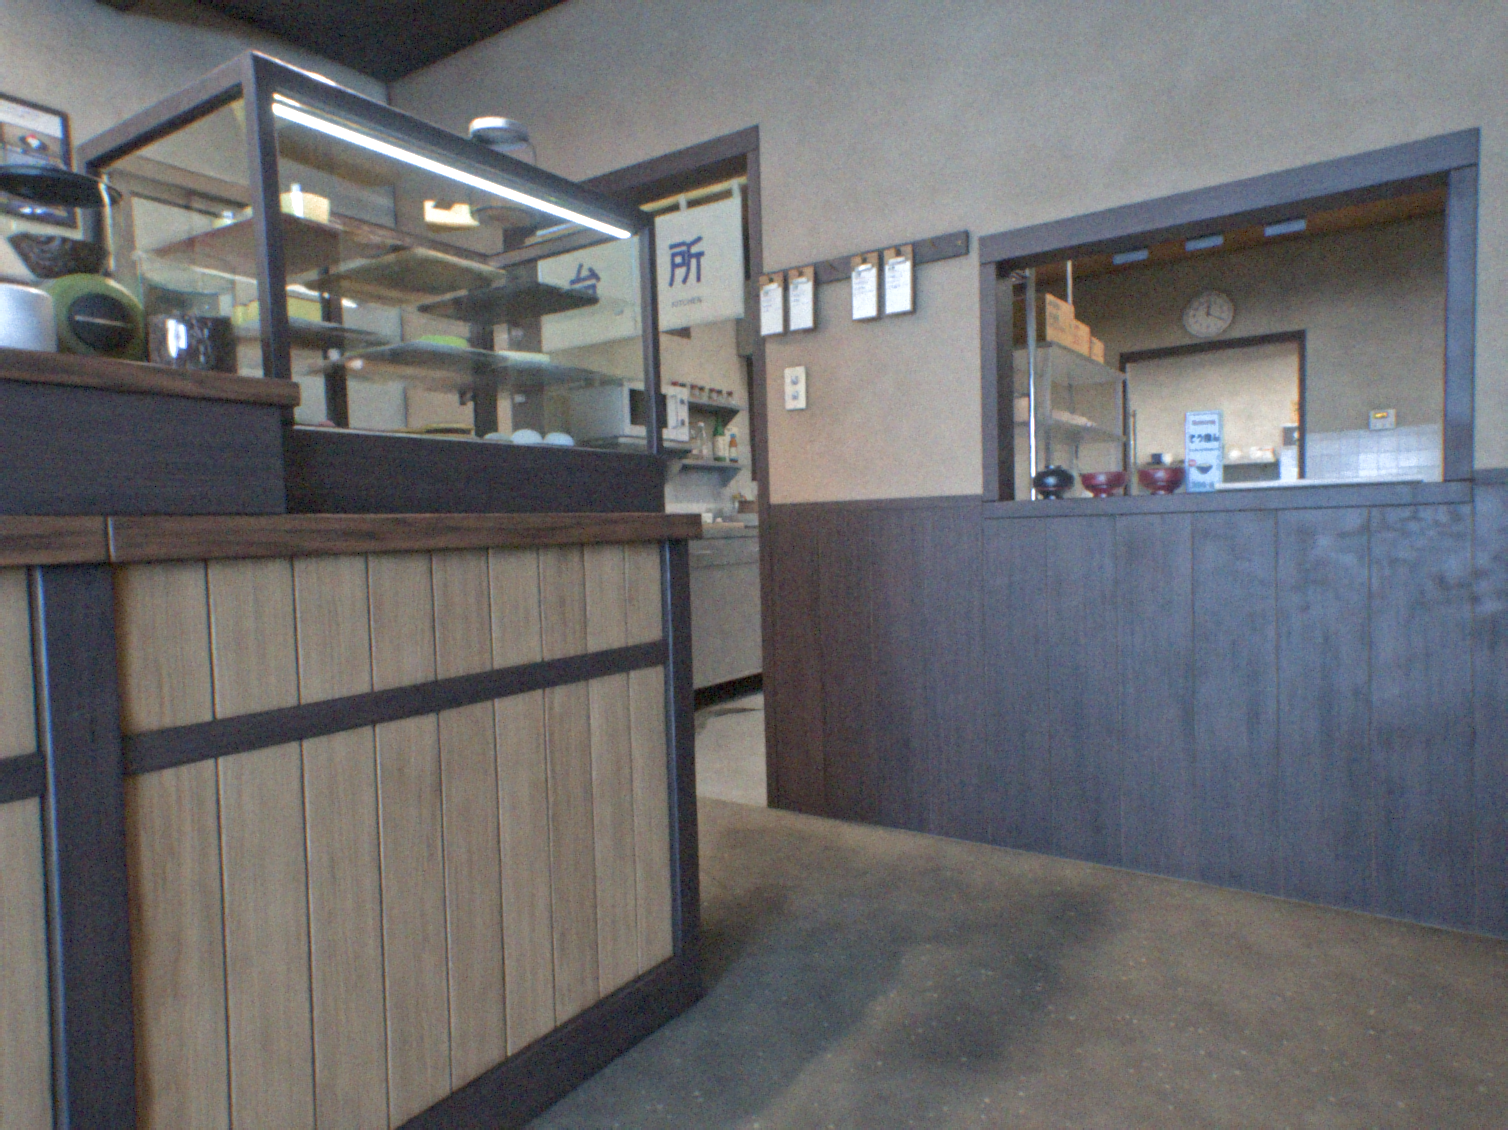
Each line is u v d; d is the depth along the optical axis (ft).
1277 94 6.646
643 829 5.264
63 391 2.905
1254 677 6.892
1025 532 7.772
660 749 5.384
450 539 4.006
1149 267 21.781
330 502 3.826
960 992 5.623
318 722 3.662
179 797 3.289
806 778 9.105
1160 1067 4.835
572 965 4.820
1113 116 7.245
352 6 10.368
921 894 7.099
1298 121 6.585
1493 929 6.222
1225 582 6.963
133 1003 3.184
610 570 5.042
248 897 3.483
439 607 4.151
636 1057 5.040
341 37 10.988
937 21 7.987
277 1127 3.584
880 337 8.428
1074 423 13.918
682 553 5.464
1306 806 6.759
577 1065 4.781
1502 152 6.002
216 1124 3.405
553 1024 4.716
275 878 3.563
